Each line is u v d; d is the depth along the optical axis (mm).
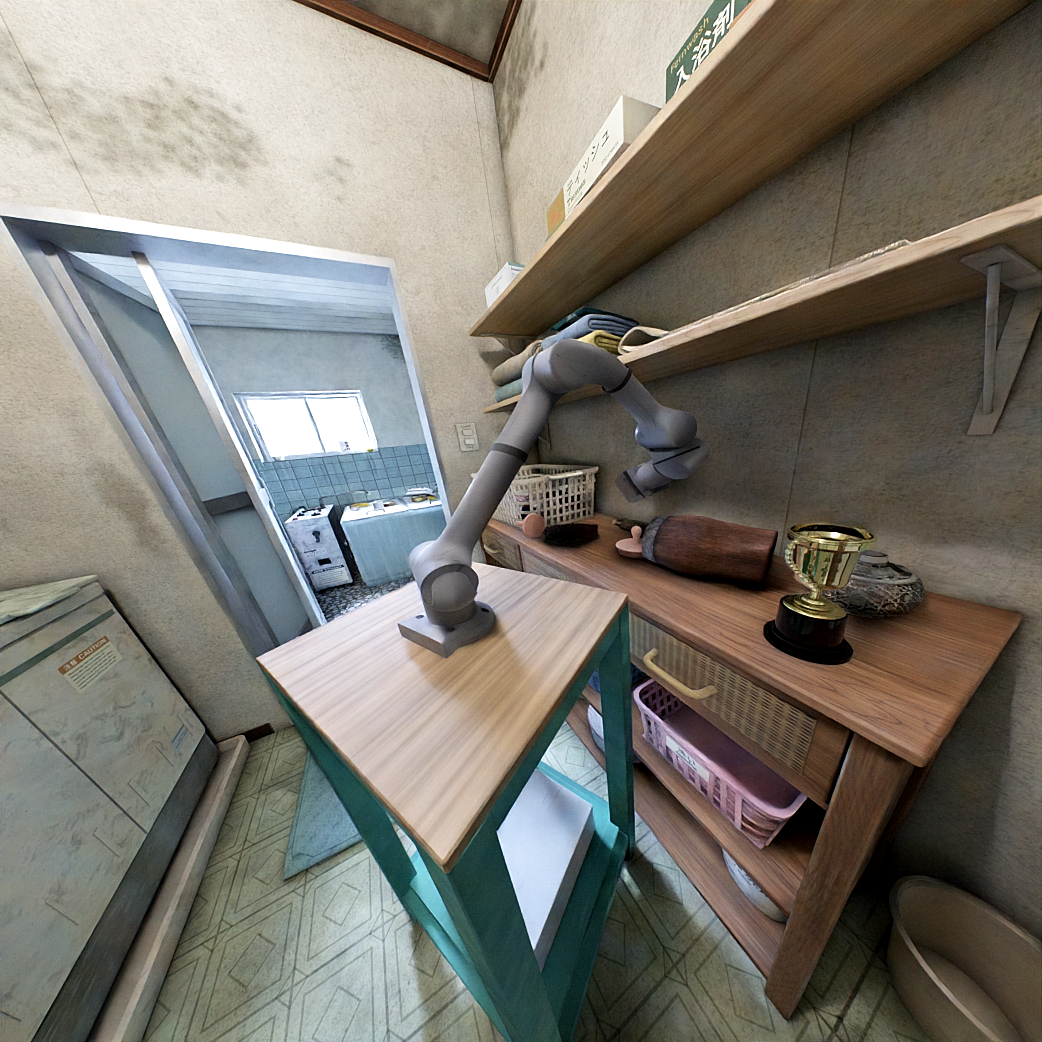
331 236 809
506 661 333
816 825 494
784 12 263
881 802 273
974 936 474
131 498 766
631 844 639
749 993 494
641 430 488
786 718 326
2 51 551
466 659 342
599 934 498
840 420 459
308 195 771
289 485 2356
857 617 390
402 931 594
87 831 563
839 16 270
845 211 398
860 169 379
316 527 1995
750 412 558
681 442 465
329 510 2196
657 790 748
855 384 435
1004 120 299
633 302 696
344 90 753
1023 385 329
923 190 346
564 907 517
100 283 760
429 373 997
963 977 488
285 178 746
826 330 408
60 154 603
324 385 2298
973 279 279
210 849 741
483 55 832
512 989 260
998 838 443
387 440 2584
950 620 368
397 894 557
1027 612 367
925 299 322
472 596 347
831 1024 463
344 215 810
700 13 463
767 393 528
